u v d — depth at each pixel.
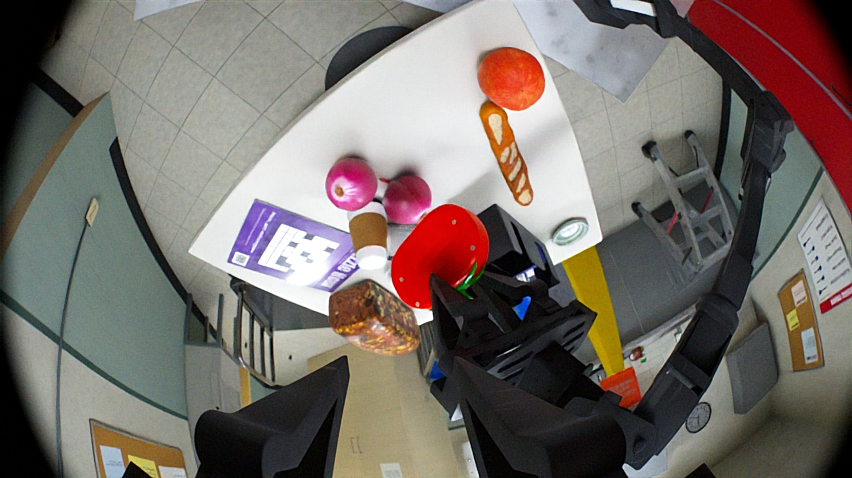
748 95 0.164
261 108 1.009
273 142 0.405
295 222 0.531
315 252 0.612
